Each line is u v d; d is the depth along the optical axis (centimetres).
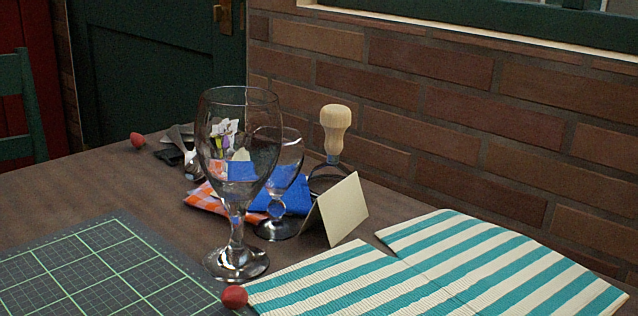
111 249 51.4
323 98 99.1
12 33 164.5
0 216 56.4
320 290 47.0
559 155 71.4
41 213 57.7
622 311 45.8
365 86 91.5
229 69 118.3
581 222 71.4
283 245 54.5
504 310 45.2
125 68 154.7
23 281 45.4
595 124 66.9
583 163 69.3
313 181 69.8
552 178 72.7
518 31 76.2
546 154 72.6
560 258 53.5
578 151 69.1
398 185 92.4
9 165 176.3
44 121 182.1
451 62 78.8
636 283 68.1
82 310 42.4
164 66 139.1
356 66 91.9
